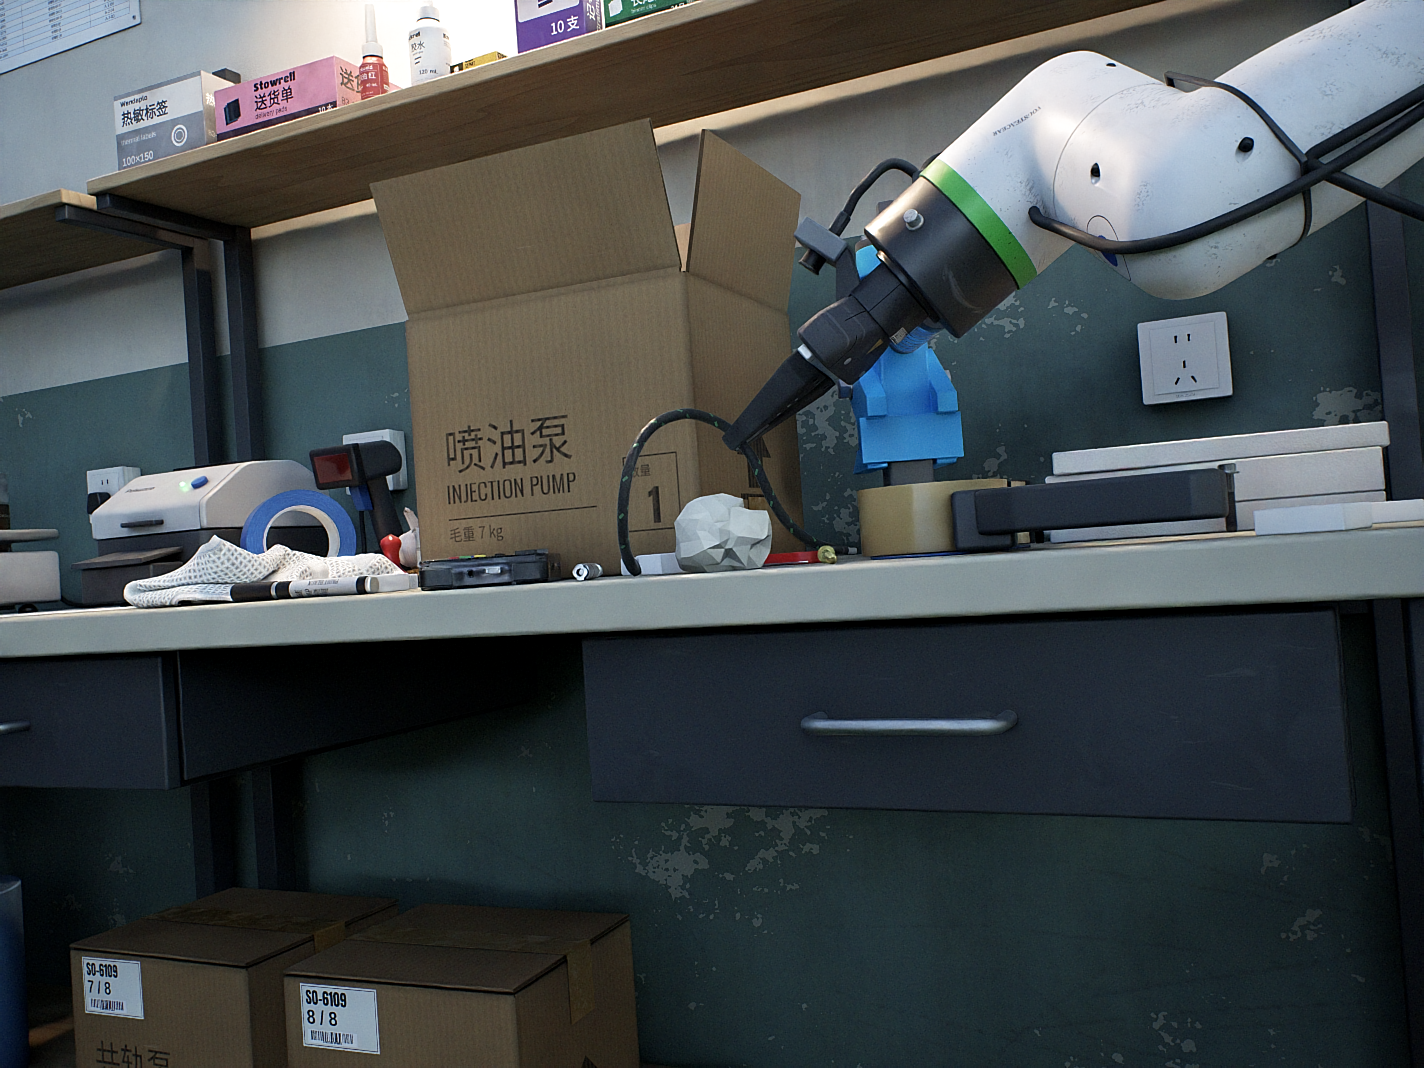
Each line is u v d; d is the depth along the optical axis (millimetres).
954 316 811
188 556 1483
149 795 2029
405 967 1248
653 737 845
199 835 1880
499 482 1066
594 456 1027
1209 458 1038
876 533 877
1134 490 749
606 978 1319
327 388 1850
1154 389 1297
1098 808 715
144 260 2021
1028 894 1396
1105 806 713
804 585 771
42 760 1127
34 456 2147
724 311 1060
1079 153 728
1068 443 1371
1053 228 751
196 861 1884
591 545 1029
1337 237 1252
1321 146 651
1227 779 684
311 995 1253
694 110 1525
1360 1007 1250
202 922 1470
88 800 2094
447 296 1083
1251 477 1023
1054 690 725
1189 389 1282
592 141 984
